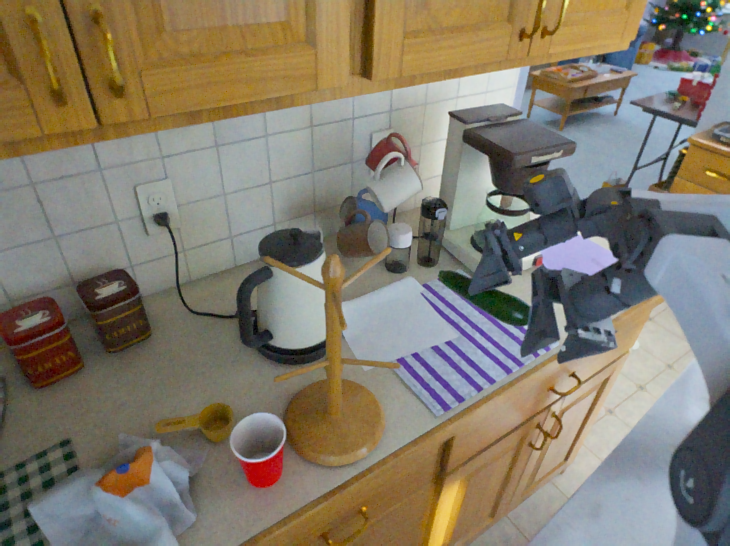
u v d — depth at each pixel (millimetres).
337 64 696
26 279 912
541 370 935
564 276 638
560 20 859
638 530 701
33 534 661
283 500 715
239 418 827
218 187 1038
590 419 1459
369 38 714
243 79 631
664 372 2156
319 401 833
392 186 963
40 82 511
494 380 906
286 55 647
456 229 1260
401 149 1065
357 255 1068
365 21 708
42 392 857
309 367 701
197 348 953
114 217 946
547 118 4818
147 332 961
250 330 846
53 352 841
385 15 698
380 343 974
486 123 1102
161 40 559
